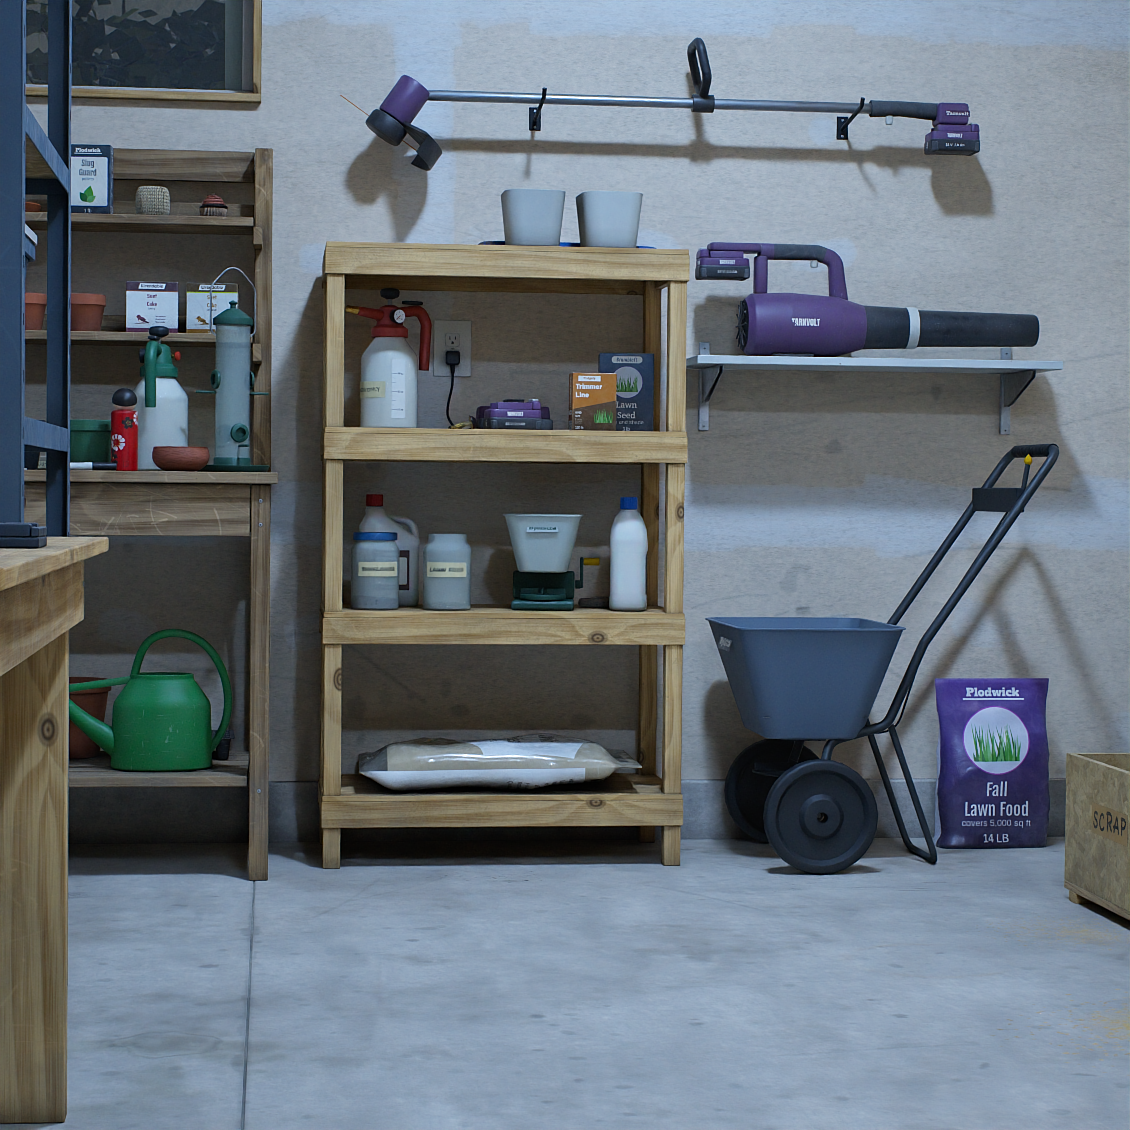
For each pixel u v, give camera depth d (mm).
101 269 5503
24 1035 3080
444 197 5593
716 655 5705
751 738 5722
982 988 3996
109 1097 3223
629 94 5638
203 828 5541
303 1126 3087
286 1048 3516
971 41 5734
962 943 4396
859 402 5728
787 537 5717
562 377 5640
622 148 5640
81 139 5488
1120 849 4579
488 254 5174
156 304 5356
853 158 5708
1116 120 5784
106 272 5504
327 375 5146
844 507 5732
